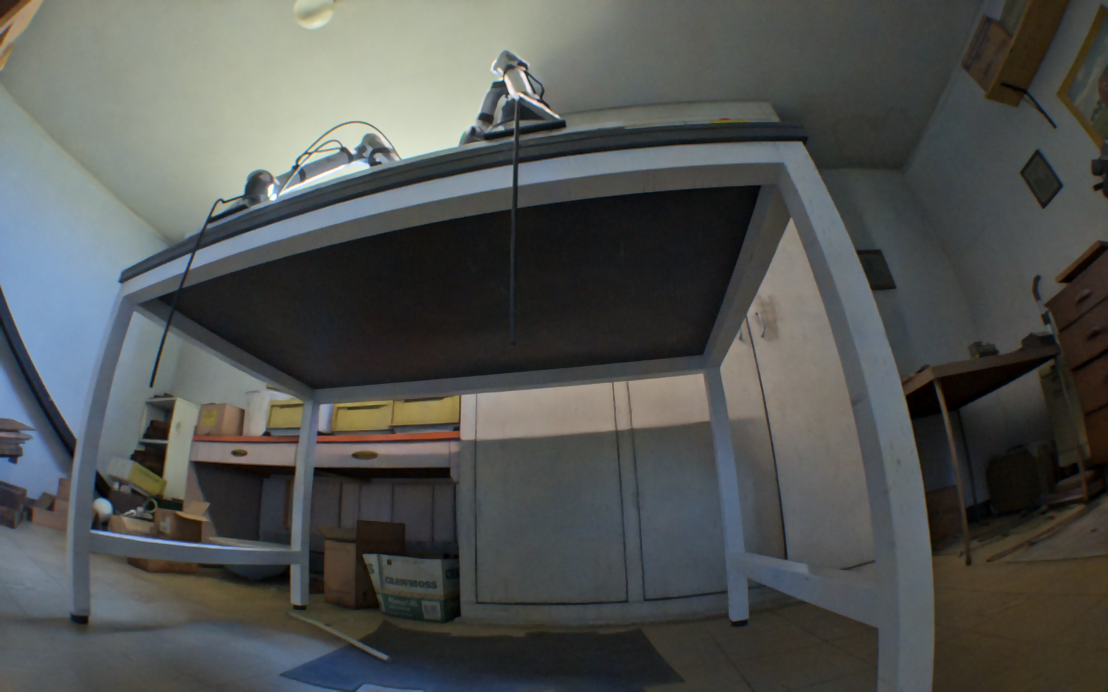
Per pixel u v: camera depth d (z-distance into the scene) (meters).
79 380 1.852
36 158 1.306
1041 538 0.730
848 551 1.173
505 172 0.603
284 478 2.253
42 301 1.539
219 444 1.760
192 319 0.957
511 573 1.343
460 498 1.473
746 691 0.566
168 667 0.447
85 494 0.552
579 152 0.592
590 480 1.430
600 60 1.884
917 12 1.290
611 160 0.580
